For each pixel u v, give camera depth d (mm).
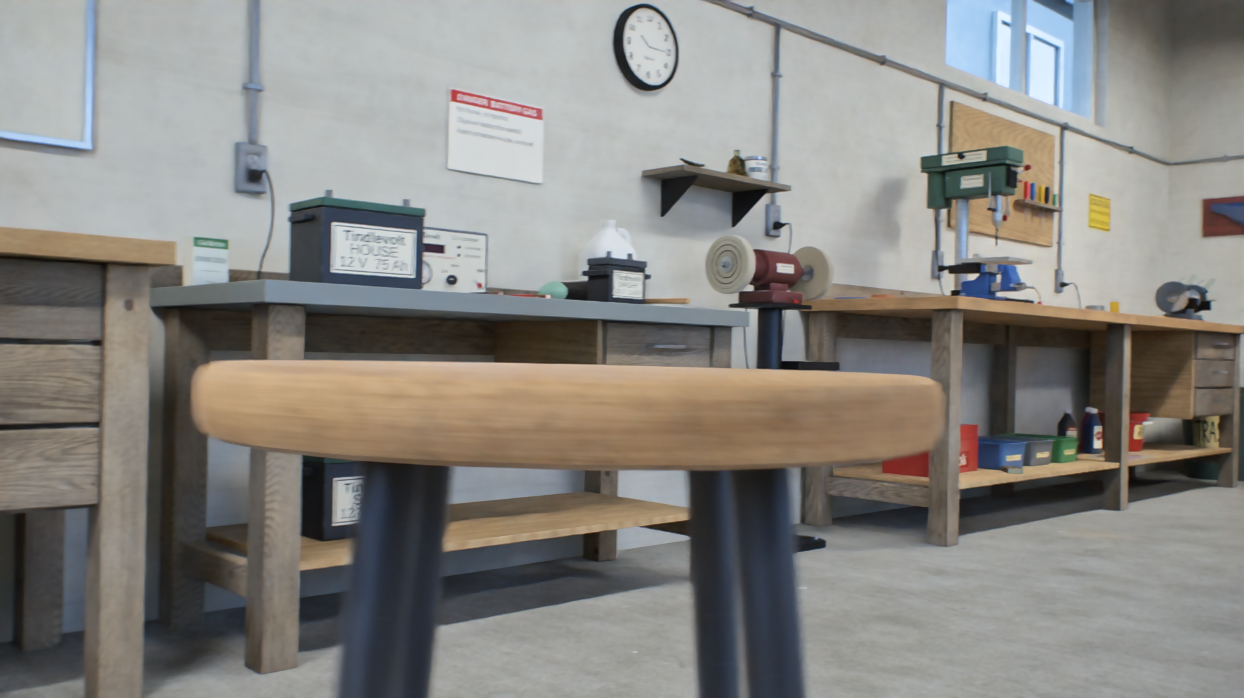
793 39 4319
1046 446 4771
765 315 3818
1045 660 2443
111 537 2000
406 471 408
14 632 2375
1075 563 3640
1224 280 6800
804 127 4377
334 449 352
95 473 1991
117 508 2007
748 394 347
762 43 4187
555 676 2241
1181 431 6969
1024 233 5648
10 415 1892
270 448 373
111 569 2001
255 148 2766
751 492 415
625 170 3695
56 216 2467
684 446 339
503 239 3342
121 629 2015
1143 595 3156
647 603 2918
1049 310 4347
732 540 568
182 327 2554
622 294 2988
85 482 1979
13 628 2381
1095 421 5415
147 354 2040
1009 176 4509
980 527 4387
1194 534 4326
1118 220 6514
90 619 2024
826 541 3970
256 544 2231
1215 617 2899
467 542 2564
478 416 335
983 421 5421
